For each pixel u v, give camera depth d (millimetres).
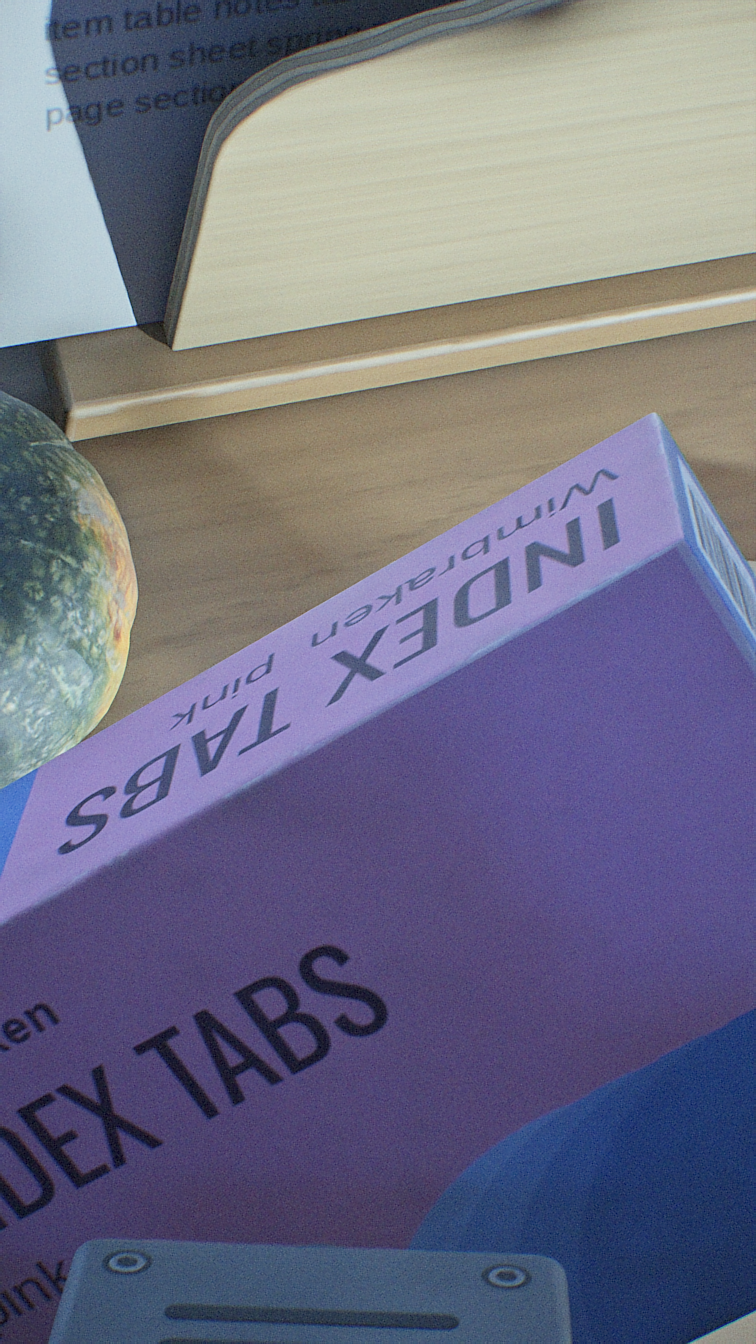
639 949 220
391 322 445
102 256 421
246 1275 161
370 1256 163
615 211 433
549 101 392
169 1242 165
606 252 446
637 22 378
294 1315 156
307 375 440
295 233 408
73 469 389
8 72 387
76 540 382
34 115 394
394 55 368
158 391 432
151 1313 156
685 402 464
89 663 383
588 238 439
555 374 462
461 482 450
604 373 464
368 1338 154
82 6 382
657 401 463
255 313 430
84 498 387
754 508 459
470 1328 155
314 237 411
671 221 442
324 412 450
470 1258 163
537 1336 154
